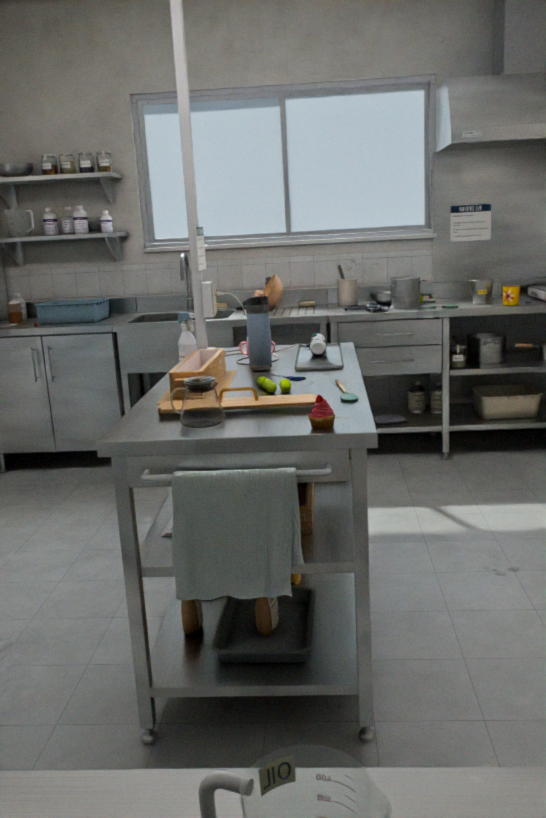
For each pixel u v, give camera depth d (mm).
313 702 2180
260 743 2020
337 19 4304
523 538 3204
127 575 1927
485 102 3956
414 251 4586
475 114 3943
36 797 674
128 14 4358
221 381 2454
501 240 4537
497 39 4119
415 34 4301
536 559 3004
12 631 2667
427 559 3054
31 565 3197
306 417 1948
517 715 2079
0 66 4465
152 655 2155
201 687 1994
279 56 4367
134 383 4643
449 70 4336
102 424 4332
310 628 2167
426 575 2918
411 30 4297
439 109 4283
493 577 2874
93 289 4750
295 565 1837
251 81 4408
